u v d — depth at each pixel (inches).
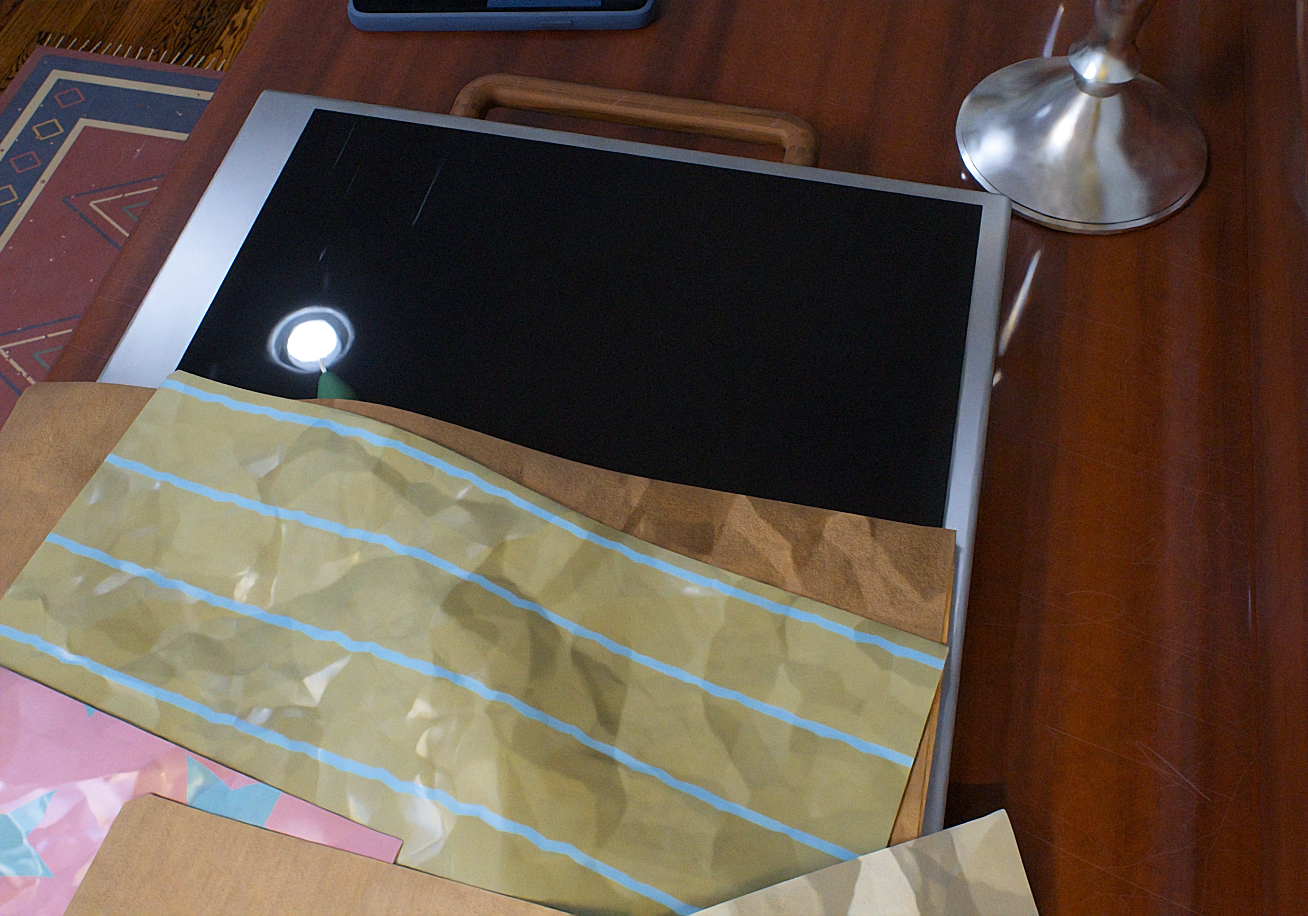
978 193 21.47
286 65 25.43
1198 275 22.18
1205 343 21.39
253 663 16.72
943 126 24.24
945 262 20.53
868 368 19.42
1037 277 22.21
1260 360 20.47
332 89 25.04
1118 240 22.64
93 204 72.59
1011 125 23.32
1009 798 17.31
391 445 17.90
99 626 17.19
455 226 21.11
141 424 18.93
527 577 17.06
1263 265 21.20
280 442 18.32
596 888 14.52
